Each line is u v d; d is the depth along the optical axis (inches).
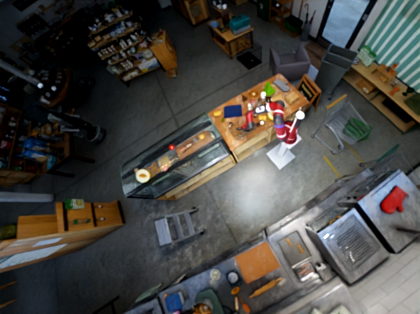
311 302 36.01
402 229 43.03
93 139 144.78
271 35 162.51
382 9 83.89
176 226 89.38
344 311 31.71
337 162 103.63
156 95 160.81
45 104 157.78
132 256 106.31
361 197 51.46
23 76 170.67
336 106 118.49
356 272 42.35
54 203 138.66
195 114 141.08
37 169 155.00
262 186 108.63
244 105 93.26
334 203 65.68
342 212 52.33
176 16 220.51
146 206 118.95
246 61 153.10
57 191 143.43
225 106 94.73
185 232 106.55
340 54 102.11
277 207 101.63
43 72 158.42
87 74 214.05
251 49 159.20
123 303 94.85
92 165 145.52
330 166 103.74
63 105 198.64
